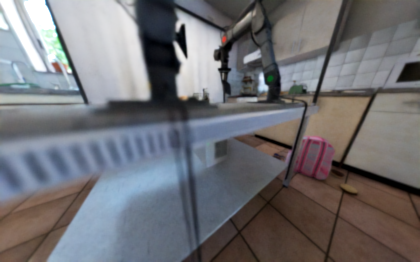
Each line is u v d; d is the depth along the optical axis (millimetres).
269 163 911
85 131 116
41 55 1137
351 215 705
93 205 542
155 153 140
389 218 688
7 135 96
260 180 718
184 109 122
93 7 688
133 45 851
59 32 626
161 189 641
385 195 855
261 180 718
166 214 502
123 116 143
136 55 879
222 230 619
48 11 591
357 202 795
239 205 548
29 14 1048
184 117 122
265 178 737
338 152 1140
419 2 934
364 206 765
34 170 88
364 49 1203
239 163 908
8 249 536
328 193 870
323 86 1538
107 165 113
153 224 462
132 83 905
